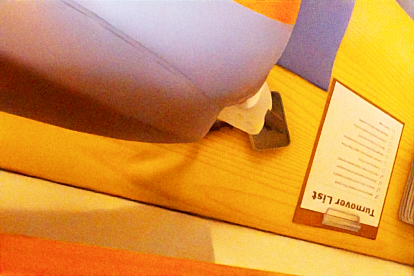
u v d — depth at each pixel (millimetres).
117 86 82
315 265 330
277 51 131
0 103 76
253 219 476
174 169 400
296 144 515
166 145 392
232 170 449
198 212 424
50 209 216
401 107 679
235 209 457
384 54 631
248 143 461
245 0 95
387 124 649
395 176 684
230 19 95
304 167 529
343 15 550
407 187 701
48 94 73
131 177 371
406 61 677
